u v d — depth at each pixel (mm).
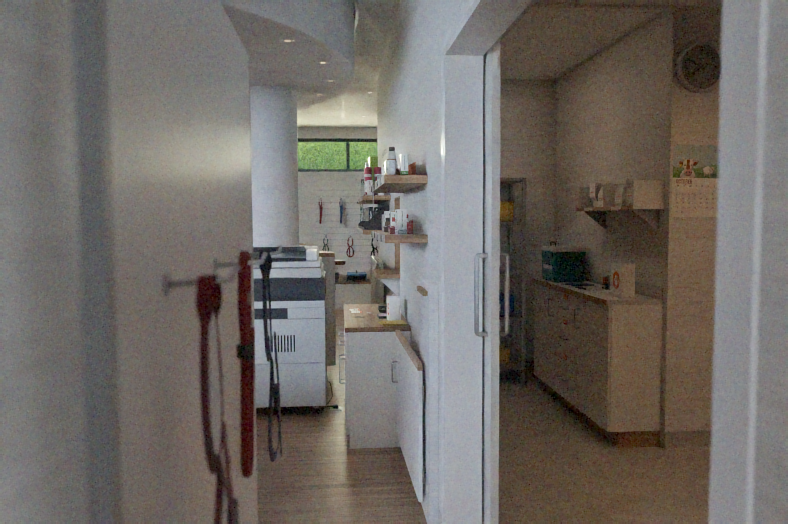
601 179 4897
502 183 5781
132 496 750
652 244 4116
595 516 3104
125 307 732
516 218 5916
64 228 396
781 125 660
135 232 772
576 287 4635
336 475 3618
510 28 2455
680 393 3981
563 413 4744
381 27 5134
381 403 4037
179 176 991
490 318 2648
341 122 10152
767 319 685
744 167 711
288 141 5241
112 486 689
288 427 4459
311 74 4757
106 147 677
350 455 3923
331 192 10753
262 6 3391
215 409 1260
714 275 3952
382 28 5161
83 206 669
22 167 348
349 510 3182
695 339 3967
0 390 332
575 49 4806
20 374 346
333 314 5860
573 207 5483
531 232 5935
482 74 2683
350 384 4014
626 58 4455
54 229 380
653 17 4041
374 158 6612
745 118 708
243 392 1264
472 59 2676
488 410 2701
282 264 4632
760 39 682
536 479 3547
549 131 5892
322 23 3892
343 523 3047
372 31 5242
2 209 333
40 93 365
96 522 690
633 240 4379
